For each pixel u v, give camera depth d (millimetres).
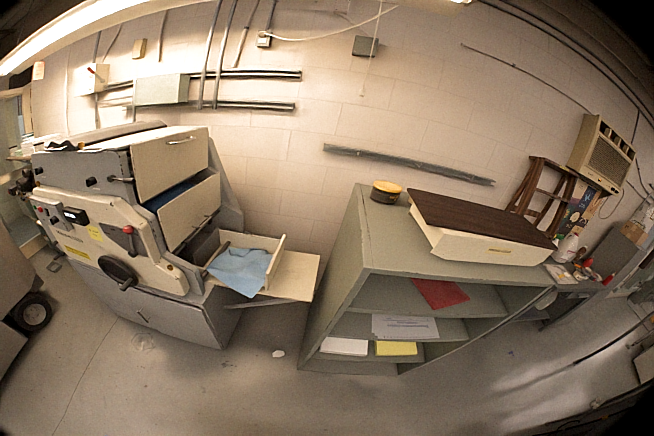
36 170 510
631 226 739
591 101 530
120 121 1083
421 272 460
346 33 697
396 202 804
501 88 721
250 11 630
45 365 630
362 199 785
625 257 748
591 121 578
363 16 614
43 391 438
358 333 738
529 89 668
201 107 970
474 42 588
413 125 963
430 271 465
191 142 774
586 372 695
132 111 982
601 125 575
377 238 567
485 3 368
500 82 701
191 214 834
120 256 681
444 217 515
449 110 875
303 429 755
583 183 889
